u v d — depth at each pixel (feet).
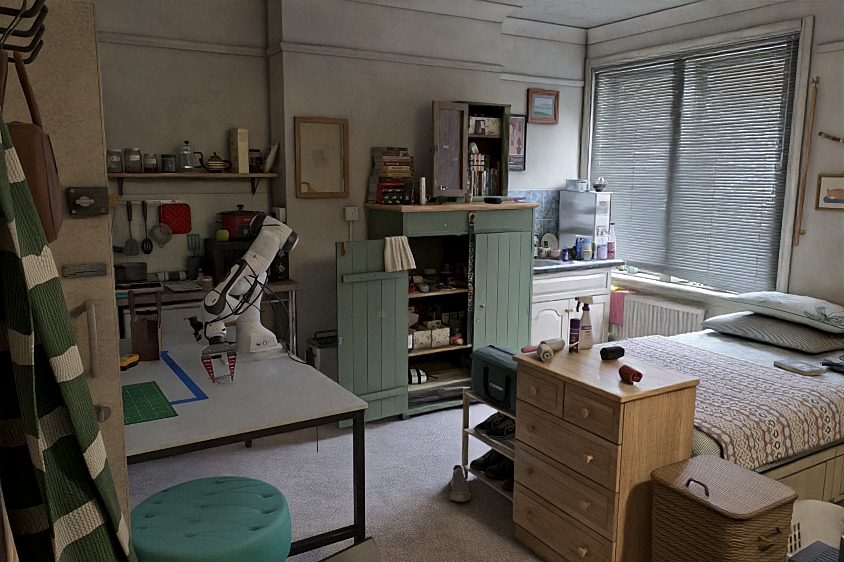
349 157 14.223
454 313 15.886
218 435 7.231
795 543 9.391
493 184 15.602
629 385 7.847
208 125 13.569
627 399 7.496
